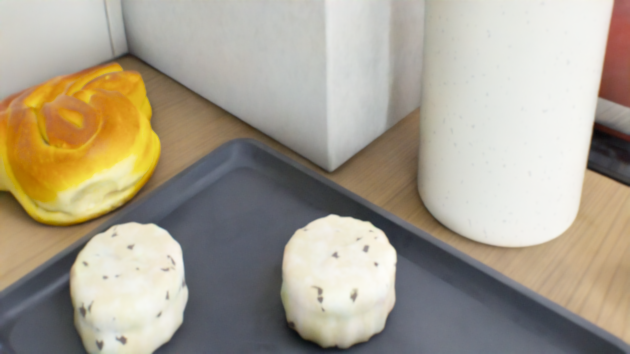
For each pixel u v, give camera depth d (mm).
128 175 425
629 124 453
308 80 442
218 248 395
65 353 335
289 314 333
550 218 380
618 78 450
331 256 331
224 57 512
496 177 368
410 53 493
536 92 344
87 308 317
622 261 372
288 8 434
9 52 549
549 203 375
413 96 513
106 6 607
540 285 360
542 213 376
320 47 422
